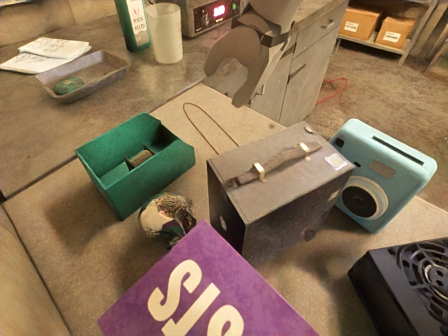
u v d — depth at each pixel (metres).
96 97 0.594
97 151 0.393
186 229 0.307
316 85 1.665
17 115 0.546
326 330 0.278
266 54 0.301
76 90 0.558
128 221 0.370
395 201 0.299
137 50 0.755
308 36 1.172
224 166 0.263
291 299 0.299
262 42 0.294
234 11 0.915
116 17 0.975
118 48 0.781
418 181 0.268
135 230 0.360
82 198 0.398
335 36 1.498
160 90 0.613
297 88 1.387
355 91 2.227
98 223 0.367
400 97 2.160
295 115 1.596
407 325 0.233
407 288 0.247
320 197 0.269
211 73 0.375
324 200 0.283
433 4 2.142
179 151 0.392
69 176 0.428
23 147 0.477
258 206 0.230
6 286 0.220
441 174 1.573
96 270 0.322
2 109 0.560
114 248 0.342
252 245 0.259
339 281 0.313
